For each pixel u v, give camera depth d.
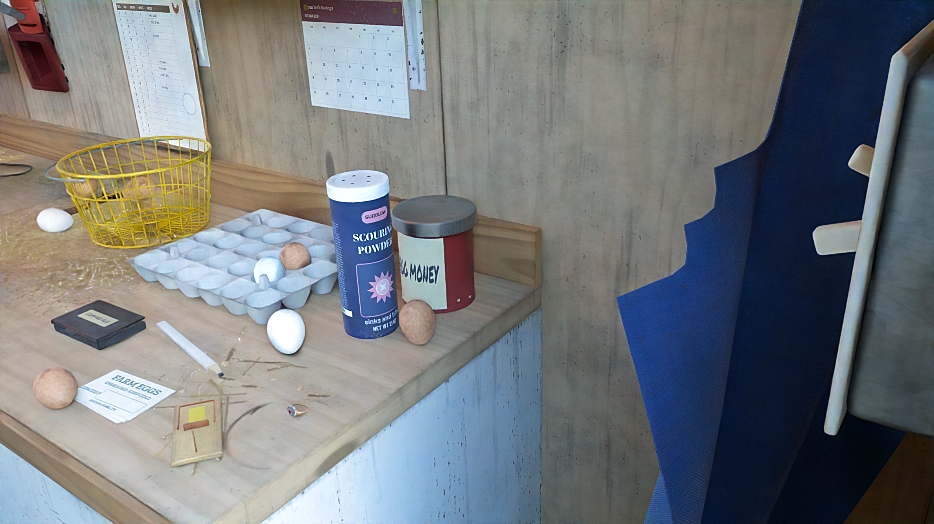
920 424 0.217
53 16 1.554
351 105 1.146
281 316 0.871
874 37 0.533
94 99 1.573
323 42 1.135
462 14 0.976
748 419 0.691
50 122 1.717
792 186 0.595
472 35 0.978
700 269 0.504
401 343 0.916
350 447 0.778
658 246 0.927
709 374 0.520
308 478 0.735
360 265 0.885
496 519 1.087
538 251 1.026
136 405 0.808
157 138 1.367
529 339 1.056
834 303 0.614
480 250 1.076
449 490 0.961
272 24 1.187
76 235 1.289
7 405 0.822
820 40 0.543
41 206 1.440
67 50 1.568
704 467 0.535
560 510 1.188
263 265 1.017
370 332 0.921
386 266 0.901
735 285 0.526
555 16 0.901
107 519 0.767
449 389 0.911
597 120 0.916
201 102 1.315
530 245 1.021
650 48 0.847
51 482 0.830
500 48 0.961
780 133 0.572
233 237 1.176
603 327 1.018
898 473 0.850
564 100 0.933
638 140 0.894
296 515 0.730
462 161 1.060
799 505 0.839
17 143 1.815
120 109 1.528
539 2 0.907
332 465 0.760
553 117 0.951
